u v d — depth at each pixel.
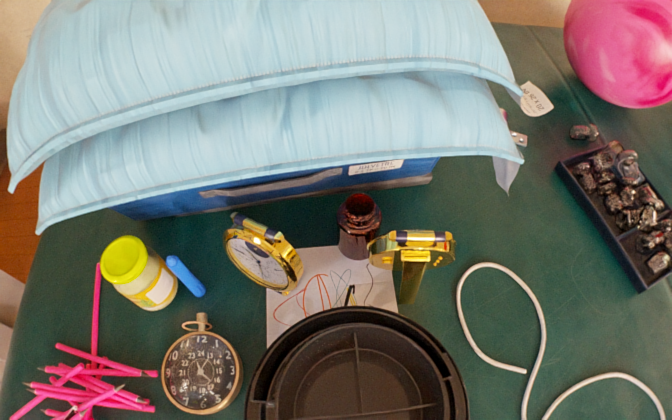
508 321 0.458
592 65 0.587
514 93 0.383
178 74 0.281
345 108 0.345
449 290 0.484
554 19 1.078
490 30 0.320
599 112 0.672
